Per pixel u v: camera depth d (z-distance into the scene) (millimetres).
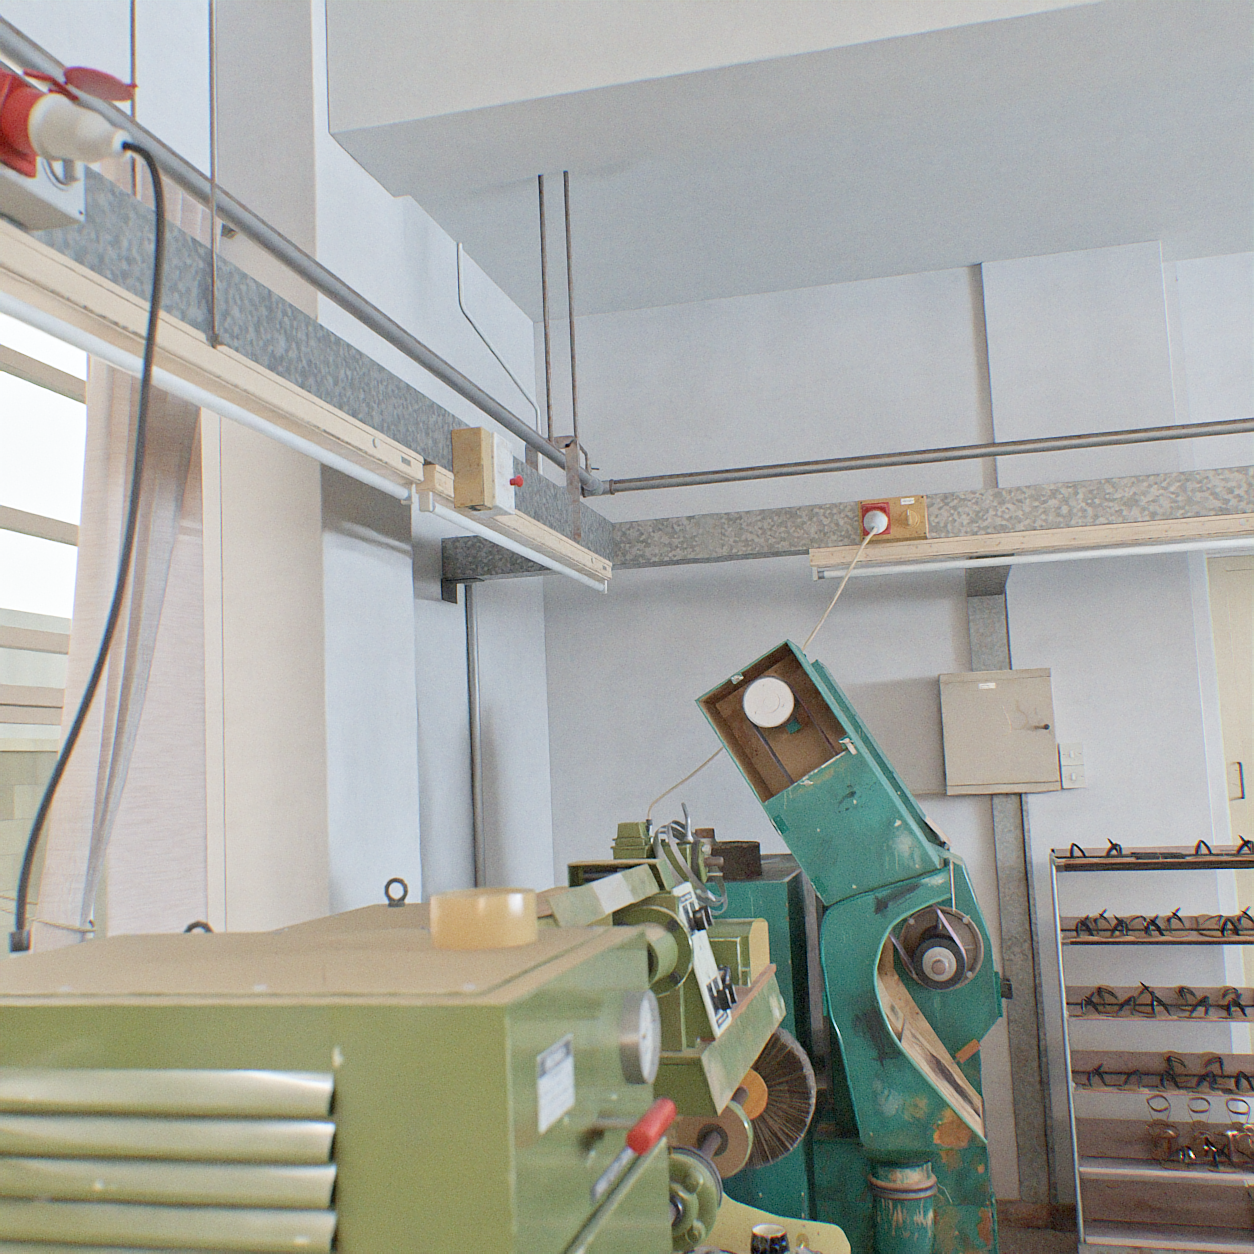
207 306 2029
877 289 5514
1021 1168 5033
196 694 2925
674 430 5670
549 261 5185
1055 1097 5031
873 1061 3253
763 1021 2555
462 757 4669
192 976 1119
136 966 1199
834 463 4341
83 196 1622
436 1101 944
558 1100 1038
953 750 5095
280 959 1203
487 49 3223
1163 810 5033
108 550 2545
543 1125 998
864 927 3288
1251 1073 4494
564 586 5725
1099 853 4782
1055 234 5137
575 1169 1071
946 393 5404
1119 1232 4272
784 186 4603
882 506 4097
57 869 2420
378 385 2640
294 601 3133
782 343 5591
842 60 3070
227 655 3163
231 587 3178
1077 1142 4592
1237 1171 4131
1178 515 4029
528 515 3552
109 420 2525
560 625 5713
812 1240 2833
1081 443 4158
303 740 3094
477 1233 928
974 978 3574
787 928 3353
